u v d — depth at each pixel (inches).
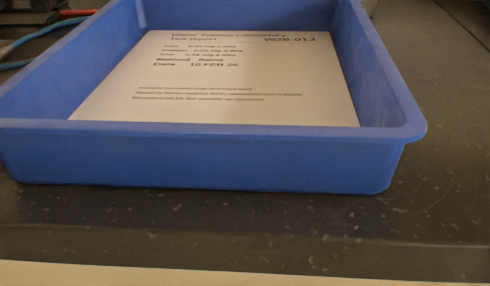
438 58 18.61
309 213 10.36
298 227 9.96
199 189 11.20
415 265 9.84
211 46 19.61
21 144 10.56
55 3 24.98
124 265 10.55
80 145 10.44
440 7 25.47
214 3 21.08
